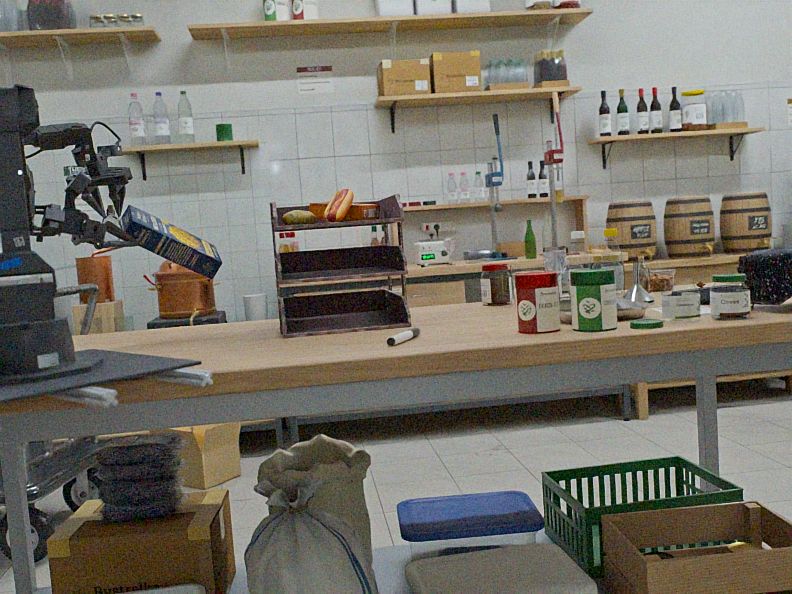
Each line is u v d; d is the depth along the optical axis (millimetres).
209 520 1776
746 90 4705
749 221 4392
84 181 1534
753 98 4714
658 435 3784
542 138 4580
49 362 1188
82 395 1091
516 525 1845
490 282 2006
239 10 4328
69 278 4319
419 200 4520
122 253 4343
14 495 1951
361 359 1312
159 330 2000
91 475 3168
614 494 2147
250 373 1291
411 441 3997
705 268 4347
